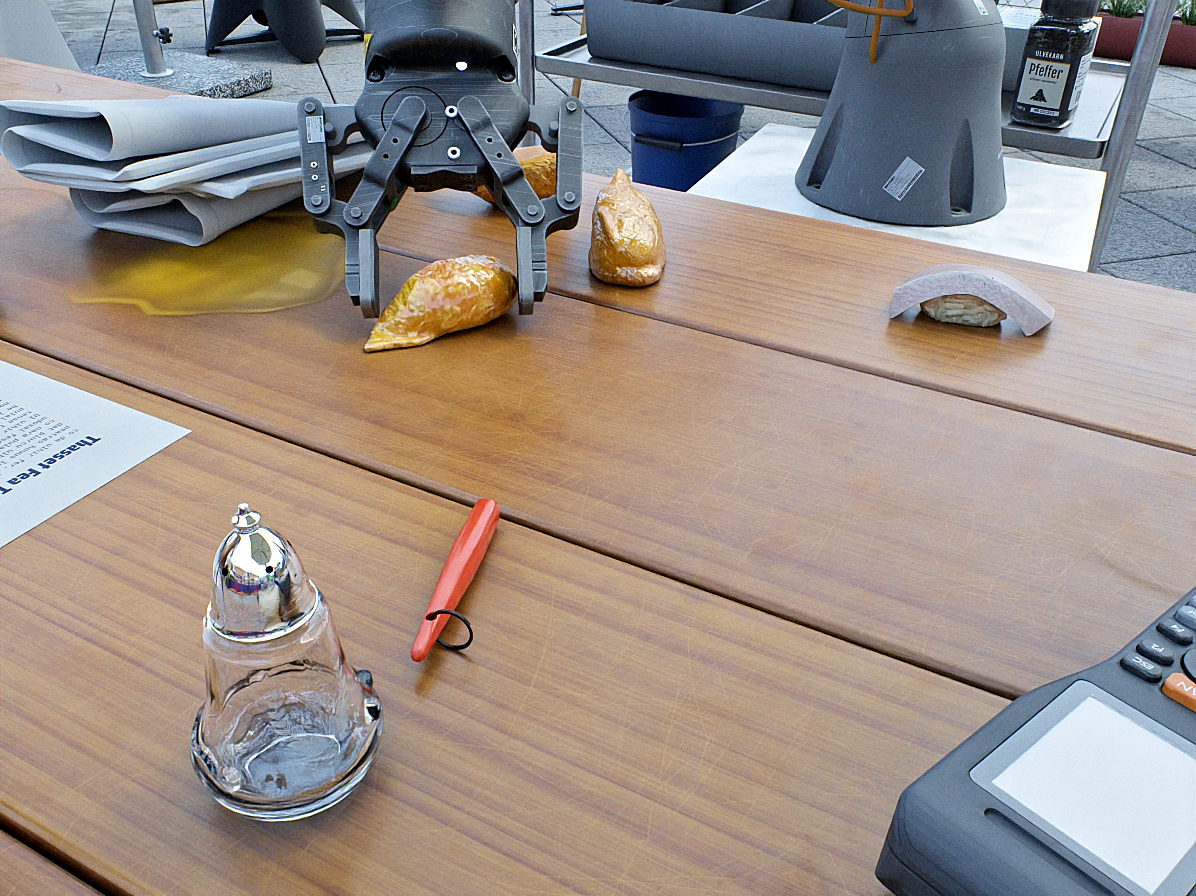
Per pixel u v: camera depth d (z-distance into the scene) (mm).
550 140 516
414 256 583
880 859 244
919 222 1140
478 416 440
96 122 580
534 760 290
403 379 465
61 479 396
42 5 2747
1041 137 1440
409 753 291
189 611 337
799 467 413
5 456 408
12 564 355
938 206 1136
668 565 362
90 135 563
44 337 492
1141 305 545
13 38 2709
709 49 1698
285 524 376
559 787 283
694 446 424
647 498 394
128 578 350
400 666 319
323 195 492
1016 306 507
